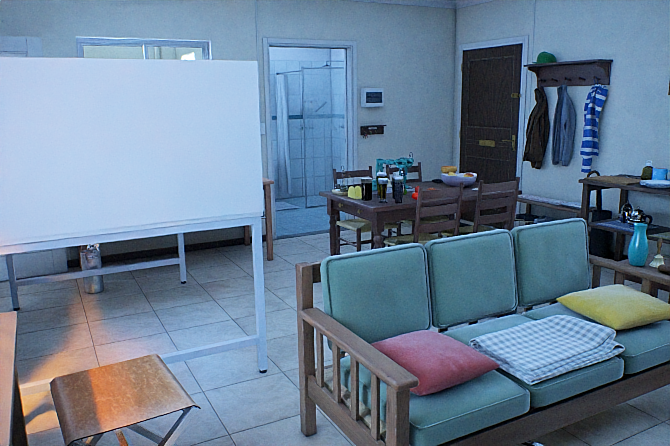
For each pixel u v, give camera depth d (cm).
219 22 550.5
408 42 654.0
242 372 318.2
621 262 321.3
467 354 214.4
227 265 526.2
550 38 560.4
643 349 243.1
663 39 460.9
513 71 606.8
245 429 262.7
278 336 366.2
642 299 264.5
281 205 818.3
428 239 425.6
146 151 264.2
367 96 633.5
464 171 694.4
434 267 263.1
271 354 340.3
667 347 247.8
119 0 506.1
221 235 590.5
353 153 646.1
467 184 471.8
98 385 213.1
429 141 692.9
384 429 208.3
